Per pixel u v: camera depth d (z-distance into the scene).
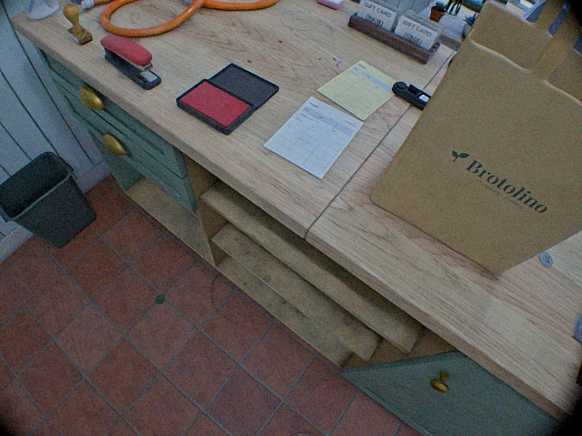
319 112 0.523
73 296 1.196
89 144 1.313
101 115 0.728
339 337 0.877
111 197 1.440
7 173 1.057
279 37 0.632
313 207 0.430
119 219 1.388
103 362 1.090
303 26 0.664
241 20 0.655
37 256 1.260
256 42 0.616
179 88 0.527
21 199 1.138
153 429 0.998
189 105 0.489
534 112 0.235
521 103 0.237
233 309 1.238
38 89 0.984
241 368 1.132
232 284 1.288
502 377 0.359
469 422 0.637
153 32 0.592
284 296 0.922
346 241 0.408
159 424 1.009
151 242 1.348
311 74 0.577
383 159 0.486
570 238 0.445
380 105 0.547
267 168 0.456
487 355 0.348
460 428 0.707
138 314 1.191
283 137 0.487
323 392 1.113
